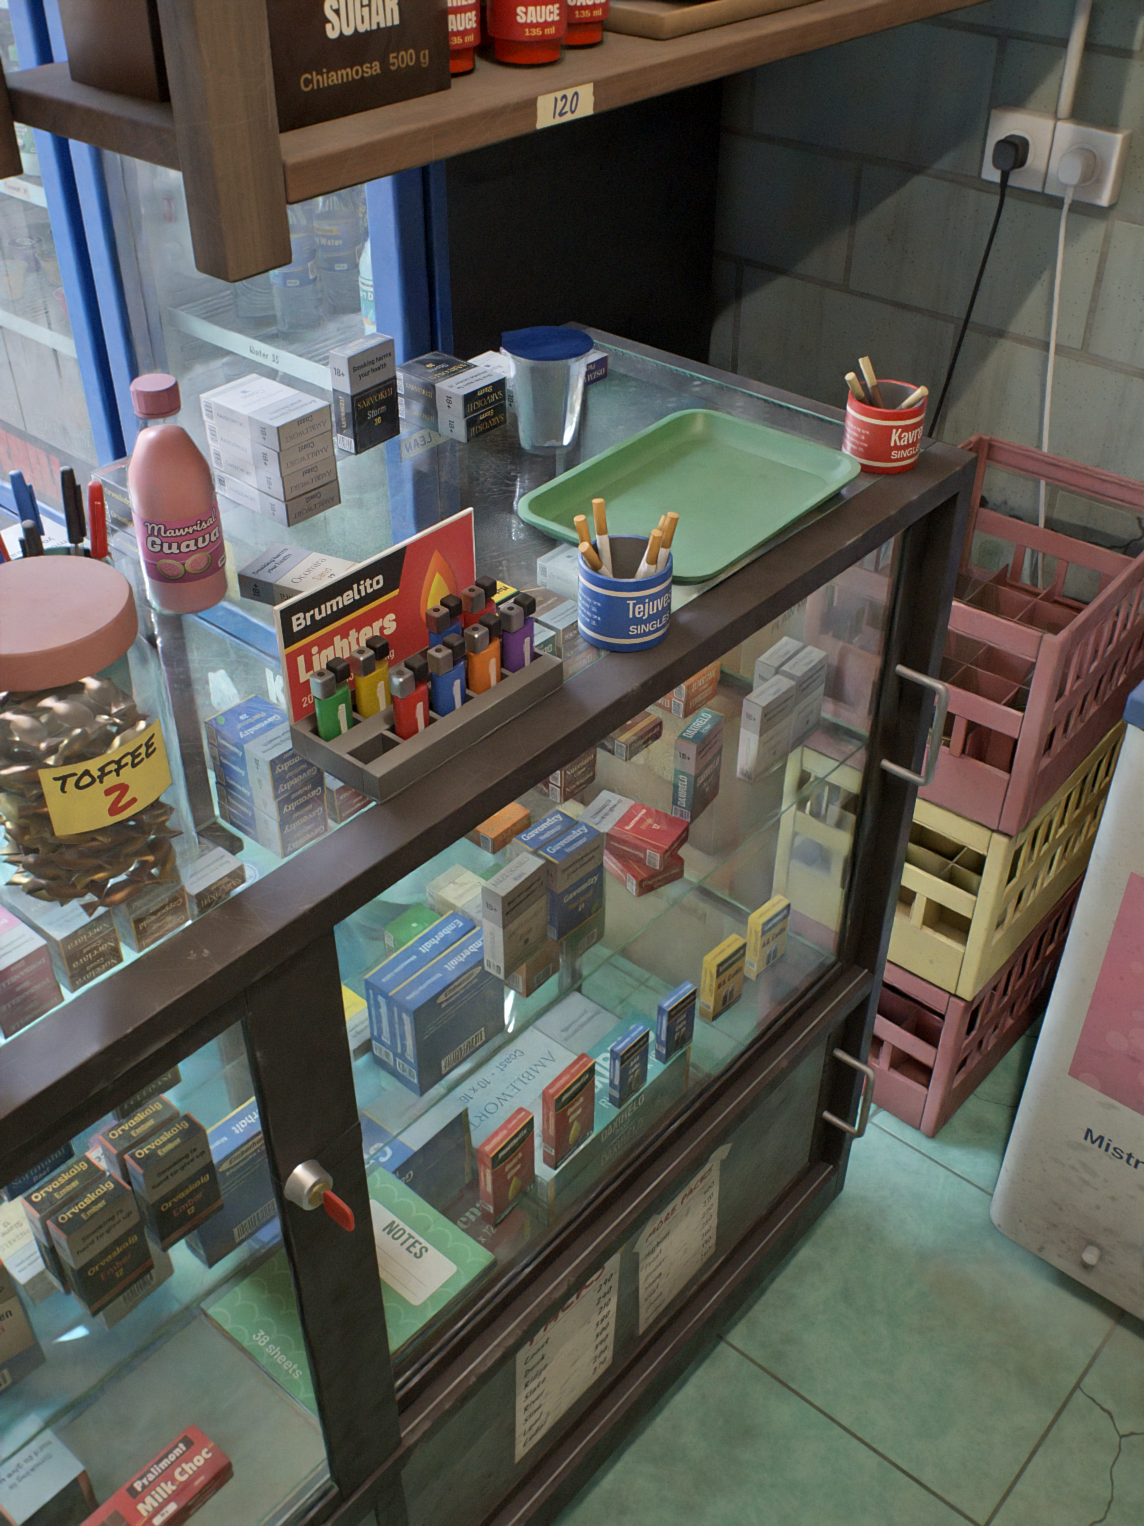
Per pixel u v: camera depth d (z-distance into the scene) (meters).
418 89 0.803
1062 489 2.007
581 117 0.851
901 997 2.089
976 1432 1.693
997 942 1.838
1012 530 1.960
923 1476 1.652
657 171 1.966
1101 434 1.930
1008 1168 1.784
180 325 2.190
